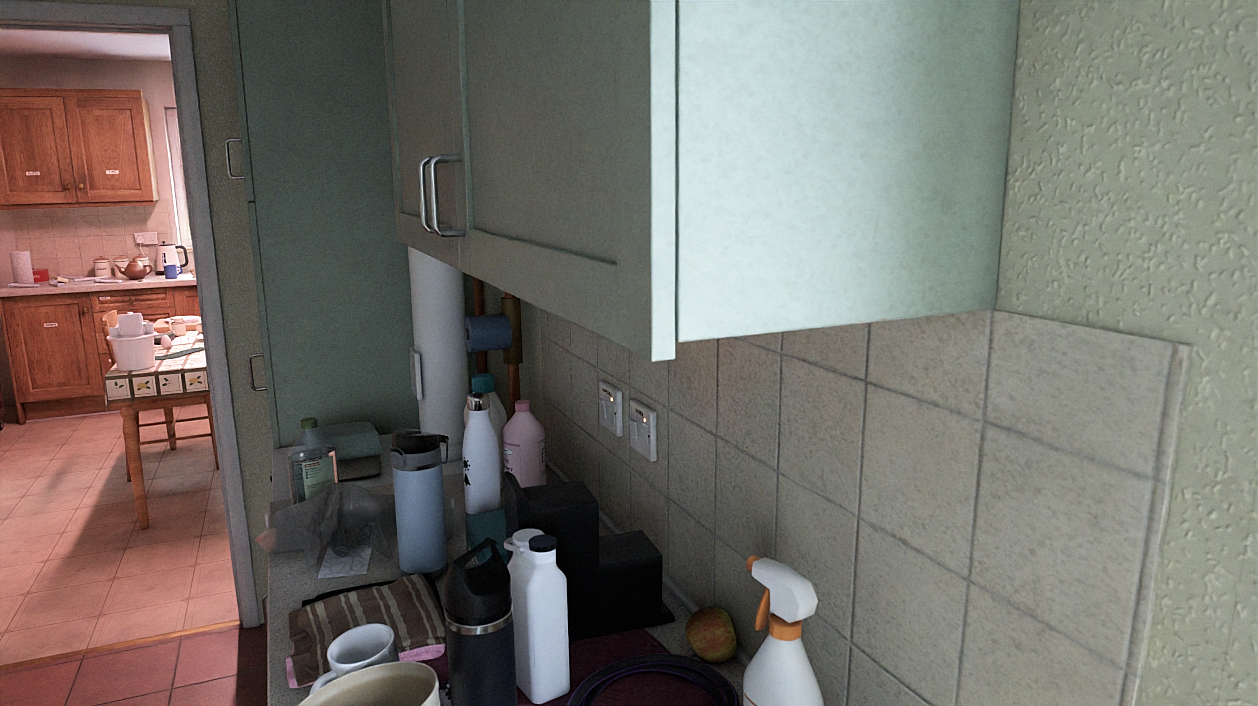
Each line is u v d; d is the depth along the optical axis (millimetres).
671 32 499
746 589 1071
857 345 816
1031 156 614
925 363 730
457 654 830
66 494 4010
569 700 972
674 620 1182
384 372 2243
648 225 523
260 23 1958
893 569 796
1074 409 593
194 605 2946
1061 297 602
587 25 608
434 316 1924
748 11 516
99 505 3871
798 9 530
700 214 529
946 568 729
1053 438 612
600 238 624
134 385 3436
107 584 3100
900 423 768
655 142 509
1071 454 599
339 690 900
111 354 4036
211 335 2575
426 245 1310
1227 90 481
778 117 539
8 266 5484
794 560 958
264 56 1975
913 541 766
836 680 901
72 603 2957
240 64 1959
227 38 2446
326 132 2066
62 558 3317
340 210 2116
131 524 3652
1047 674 635
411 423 2302
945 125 600
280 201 2053
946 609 733
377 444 1881
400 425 2290
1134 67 533
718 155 526
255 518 2749
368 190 2135
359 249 2154
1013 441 647
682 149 515
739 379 1038
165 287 5387
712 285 543
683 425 1200
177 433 4988
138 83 5598
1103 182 562
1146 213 535
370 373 2228
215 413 2634
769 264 559
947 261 626
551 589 975
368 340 2209
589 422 1581
